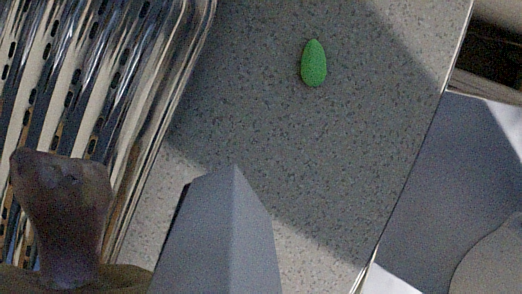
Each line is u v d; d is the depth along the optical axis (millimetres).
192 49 239
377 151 297
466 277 464
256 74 271
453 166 433
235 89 273
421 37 272
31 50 249
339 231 316
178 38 250
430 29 271
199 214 52
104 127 269
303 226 311
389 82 281
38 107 260
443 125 416
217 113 277
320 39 268
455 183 440
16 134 263
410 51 275
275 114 281
